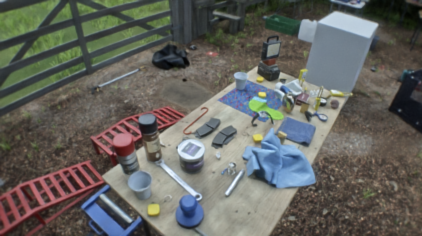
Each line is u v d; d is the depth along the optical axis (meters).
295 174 0.891
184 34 3.782
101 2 5.796
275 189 0.851
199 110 1.200
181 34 3.815
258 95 1.313
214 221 0.747
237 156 0.971
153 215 0.742
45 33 2.180
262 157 0.859
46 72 2.350
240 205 0.796
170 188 0.838
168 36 3.623
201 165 0.895
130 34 3.996
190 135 1.057
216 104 1.245
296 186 0.863
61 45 2.372
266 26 4.698
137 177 0.802
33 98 2.333
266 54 1.369
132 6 2.892
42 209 1.386
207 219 0.751
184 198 0.705
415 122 2.465
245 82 1.341
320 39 2.329
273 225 0.740
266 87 1.395
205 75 3.111
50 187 1.680
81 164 1.853
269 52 1.379
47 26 2.167
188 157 0.848
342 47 2.223
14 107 2.192
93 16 2.534
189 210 0.685
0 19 4.850
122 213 1.463
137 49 3.251
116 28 2.846
